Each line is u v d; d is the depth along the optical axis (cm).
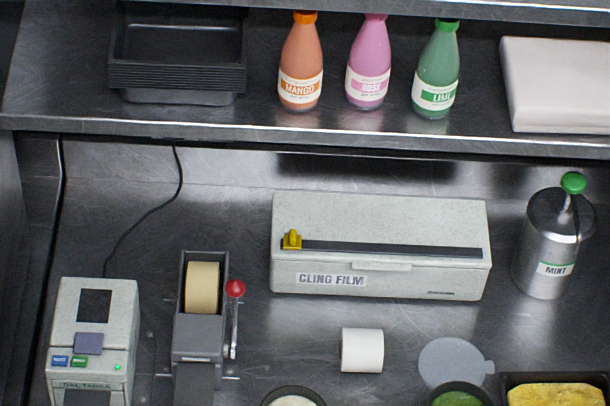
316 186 227.3
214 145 220.1
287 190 227.7
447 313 212.2
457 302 213.8
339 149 221.5
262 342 205.8
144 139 219.9
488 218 226.6
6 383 197.2
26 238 207.5
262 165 223.0
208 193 225.9
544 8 154.4
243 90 169.7
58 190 224.0
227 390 199.3
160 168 223.8
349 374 202.9
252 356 203.9
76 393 189.2
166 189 225.9
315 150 221.0
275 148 220.6
